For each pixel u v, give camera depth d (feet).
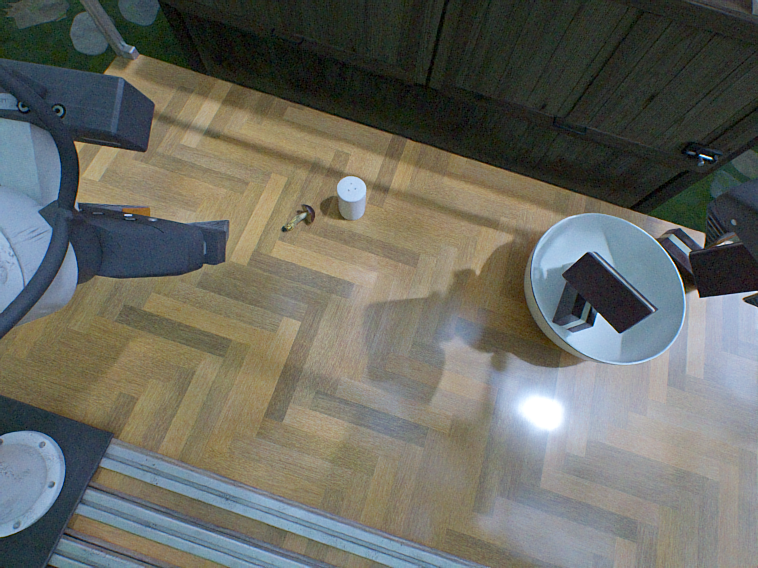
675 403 1.990
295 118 2.364
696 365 2.065
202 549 1.548
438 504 1.756
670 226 2.332
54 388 1.782
